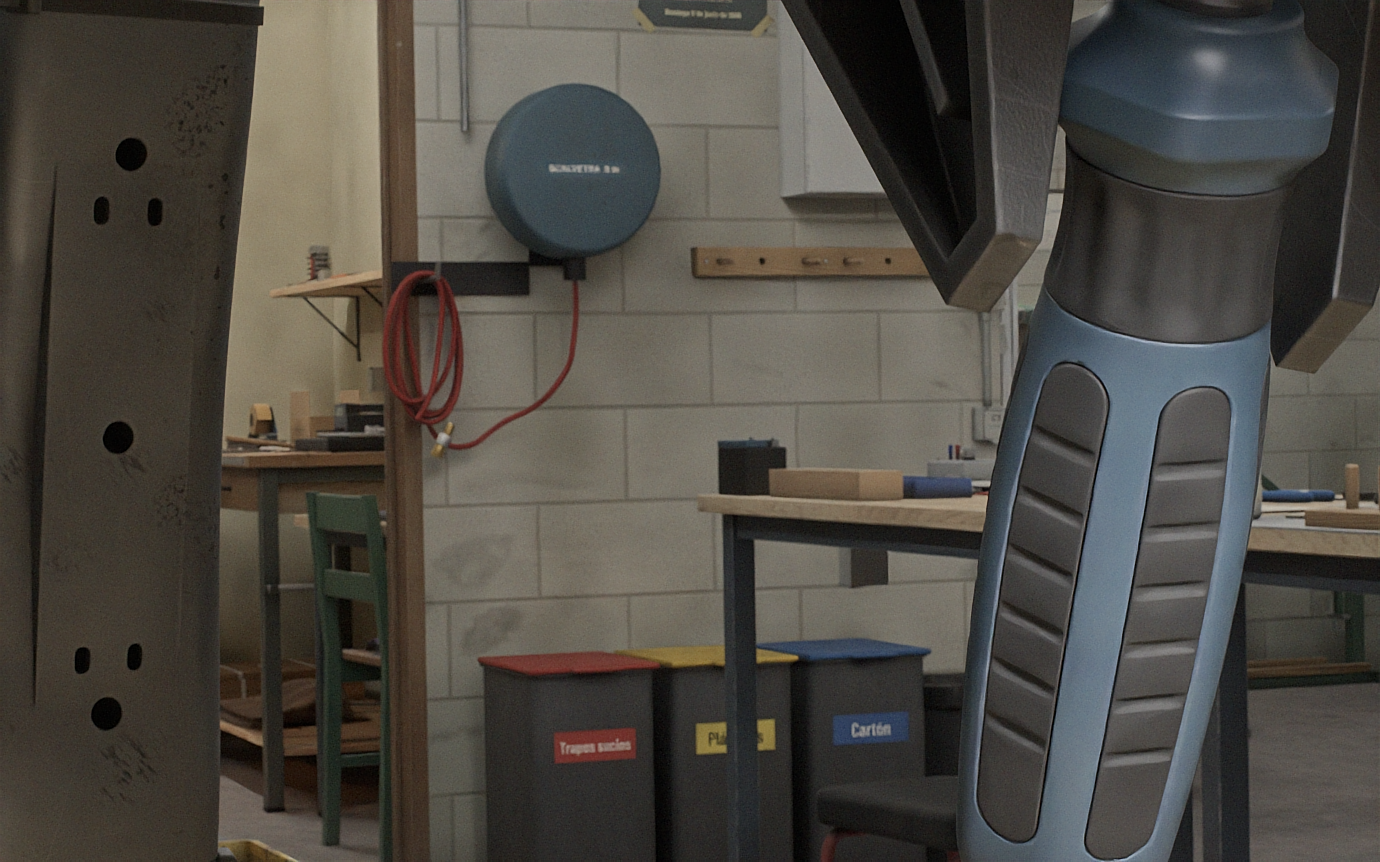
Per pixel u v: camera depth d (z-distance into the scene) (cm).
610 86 624.1
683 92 630.2
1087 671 31.0
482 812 613.9
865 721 600.1
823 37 30.6
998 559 31.3
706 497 460.4
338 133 915.9
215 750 64.8
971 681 32.2
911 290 649.9
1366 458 1065.7
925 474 651.2
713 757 588.0
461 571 612.2
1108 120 28.7
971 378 655.3
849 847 598.9
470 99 612.9
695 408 631.3
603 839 579.5
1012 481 30.9
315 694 791.4
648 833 583.0
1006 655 31.6
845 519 412.0
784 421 638.8
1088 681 31.0
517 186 596.6
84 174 61.0
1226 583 30.9
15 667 62.0
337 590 670.6
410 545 608.2
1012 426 30.9
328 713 679.6
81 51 60.3
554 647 619.7
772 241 637.8
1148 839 32.4
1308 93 28.5
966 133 29.8
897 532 405.2
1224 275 29.4
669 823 589.1
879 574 476.0
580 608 621.8
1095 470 30.1
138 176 61.6
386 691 644.4
